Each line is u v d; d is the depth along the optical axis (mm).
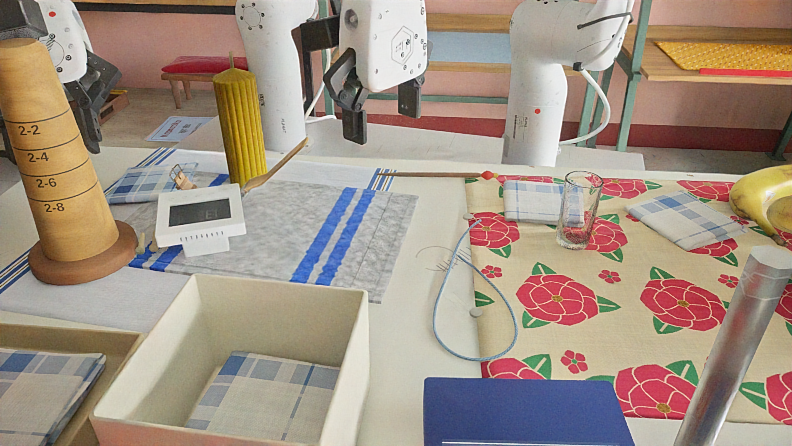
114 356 493
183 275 593
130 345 485
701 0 2280
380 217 682
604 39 834
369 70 590
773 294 95
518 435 397
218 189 648
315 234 650
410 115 704
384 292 565
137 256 613
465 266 608
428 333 522
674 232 650
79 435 398
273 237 645
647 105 2521
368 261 608
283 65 1046
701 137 2575
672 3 2295
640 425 438
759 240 648
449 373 482
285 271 592
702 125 2545
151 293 568
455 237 654
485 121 2631
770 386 469
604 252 628
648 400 457
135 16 2526
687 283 582
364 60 587
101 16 2541
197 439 316
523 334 519
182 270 593
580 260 615
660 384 471
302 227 662
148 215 683
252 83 679
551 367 486
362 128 628
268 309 440
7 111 503
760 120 2510
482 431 400
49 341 492
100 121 2303
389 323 533
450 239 651
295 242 637
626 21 821
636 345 508
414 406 453
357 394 407
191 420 396
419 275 595
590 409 416
